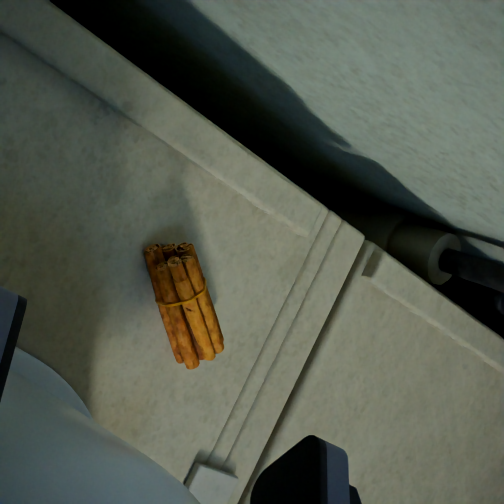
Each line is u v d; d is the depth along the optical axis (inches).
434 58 22.12
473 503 40.68
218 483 29.55
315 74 27.13
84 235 24.36
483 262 35.67
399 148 30.22
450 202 33.60
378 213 38.26
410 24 20.95
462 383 37.77
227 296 28.19
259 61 28.39
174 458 28.45
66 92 23.00
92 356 25.50
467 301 51.50
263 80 30.04
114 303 25.53
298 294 30.19
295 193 28.24
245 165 26.67
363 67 24.82
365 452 34.69
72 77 22.55
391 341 34.03
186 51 30.96
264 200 27.49
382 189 36.38
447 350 36.49
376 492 35.78
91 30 34.03
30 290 23.73
